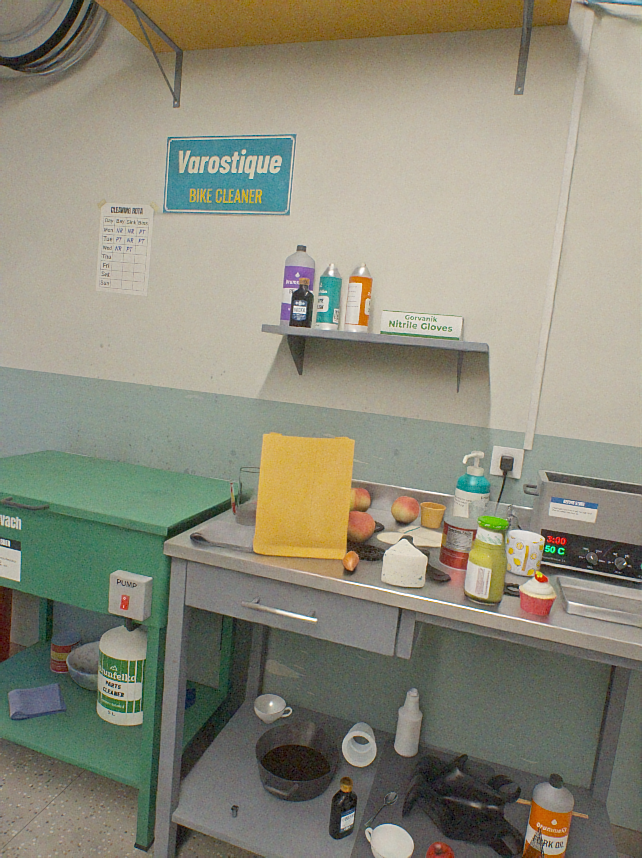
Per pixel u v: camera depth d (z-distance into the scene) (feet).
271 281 5.859
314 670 6.141
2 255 6.873
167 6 5.127
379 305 5.546
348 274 5.609
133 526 4.483
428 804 4.692
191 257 6.108
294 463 4.056
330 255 5.645
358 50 5.369
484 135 5.108
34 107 6.530
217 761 5.212
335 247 5.622
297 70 5.564
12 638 7.428
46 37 6.392
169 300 6.239
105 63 6.196
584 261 4.963
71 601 4.798
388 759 5.444
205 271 6.074
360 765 5.304
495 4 4.649
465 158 5.176
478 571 3.631
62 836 4.937
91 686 5.902
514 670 5.491
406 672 5.826
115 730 5.448
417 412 5.535
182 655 4.391
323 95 5.511
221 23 5.322
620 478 5.043
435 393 5.465
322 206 5.621
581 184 4.911
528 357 5.180
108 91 6.218
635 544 4.197
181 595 4.301
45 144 6.533
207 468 6.297
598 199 4.883
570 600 3.819
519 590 3.660
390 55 5.286
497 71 5.024
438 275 5.350
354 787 5.058
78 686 6.067
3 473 5.459
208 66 5.839
